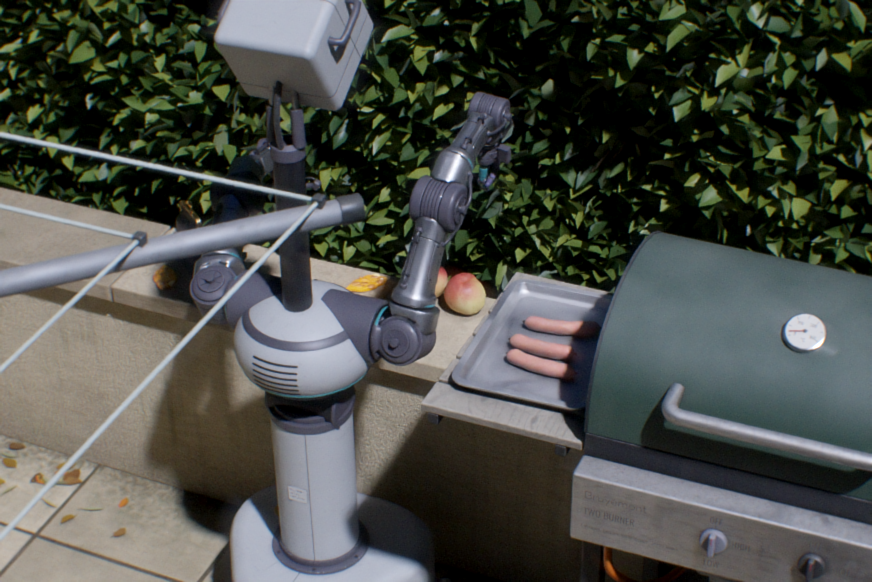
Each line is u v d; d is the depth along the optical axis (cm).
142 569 361.1
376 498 340.8
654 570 318.0
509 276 371.7
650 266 258.6
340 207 140.0
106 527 372.1
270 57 263.4
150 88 376.7
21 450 394.6
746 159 329.9
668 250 262.6
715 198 330.7
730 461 248.1
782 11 311.5
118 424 380.0
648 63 328.0
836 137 321.3
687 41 338.3
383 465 353.6
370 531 331.9
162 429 374.9
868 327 245.4
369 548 327.8
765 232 337.3
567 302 288.6
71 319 368.0
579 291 288.3
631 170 347.9
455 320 342.1
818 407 241.1
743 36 315.0
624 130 352.6
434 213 289.6
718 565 252.4
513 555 352.6
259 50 262.4
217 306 126.7
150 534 370.2
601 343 251.9
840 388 240.7
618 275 374.8
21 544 366.9
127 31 373.7
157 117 379.5
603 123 348.1
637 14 318.2
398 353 292.0
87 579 358.1
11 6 385.2
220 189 319.7
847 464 234.8
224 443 369.2
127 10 369.8
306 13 262.2
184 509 377.3
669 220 345.4
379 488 357.6
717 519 247.8
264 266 359.3
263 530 332.1
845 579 244.3
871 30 308.2
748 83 317.5
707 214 331.8
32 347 378.1
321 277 355.6
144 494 381.6
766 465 246.0
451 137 357.9
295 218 138.8
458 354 277.1
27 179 410.0
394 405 343.4
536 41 345.7
